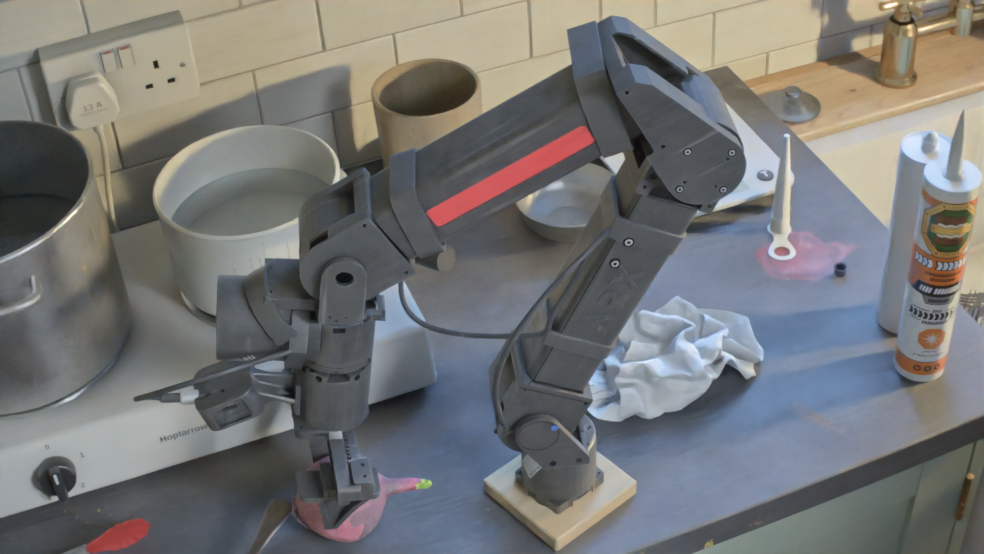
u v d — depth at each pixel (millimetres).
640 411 1241
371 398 1272
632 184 985
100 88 1332
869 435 1225
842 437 1226
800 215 1462
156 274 1332
